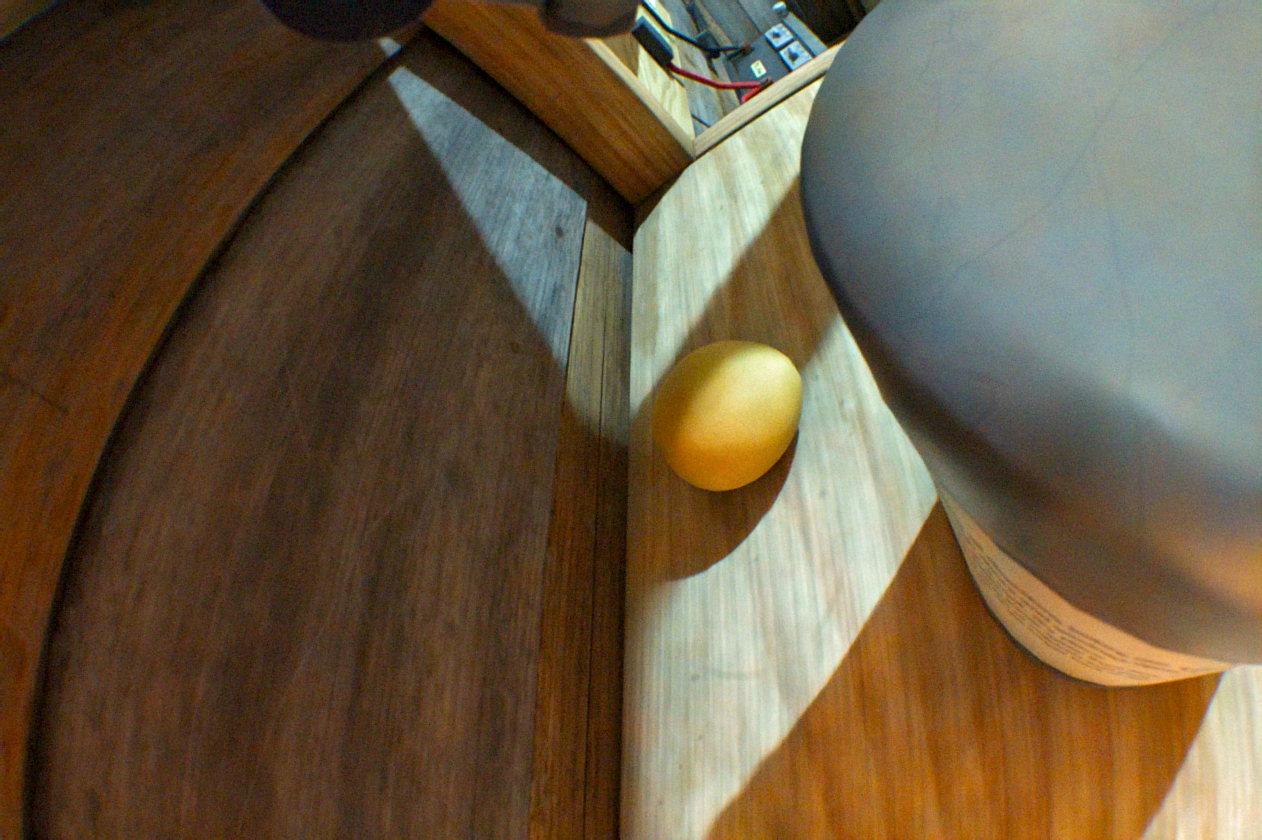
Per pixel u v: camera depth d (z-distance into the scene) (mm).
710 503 208
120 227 94
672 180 344
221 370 123
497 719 157
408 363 180
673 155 332
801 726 143
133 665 79
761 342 222
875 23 57
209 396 118
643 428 257
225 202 127
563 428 242
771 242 243
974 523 52
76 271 81
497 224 246
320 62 173
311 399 146
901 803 110
